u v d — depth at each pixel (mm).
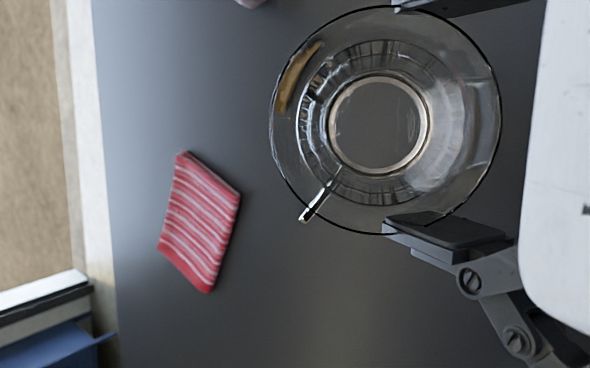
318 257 634
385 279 568
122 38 843
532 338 127
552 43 101
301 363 704
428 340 545
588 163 94
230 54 665
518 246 122
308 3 557
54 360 2747
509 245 147
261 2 588
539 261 109
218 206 741
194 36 709
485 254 140
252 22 624
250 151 680
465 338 513
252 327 767
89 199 2908
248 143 679
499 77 433
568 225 100
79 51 2588
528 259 112
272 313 725
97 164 2734
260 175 677
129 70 850
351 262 598
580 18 94
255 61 635
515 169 440
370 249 573
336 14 535
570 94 97
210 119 725
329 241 615
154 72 799
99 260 3003
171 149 814
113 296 2977
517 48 417
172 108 786
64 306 3104
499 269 129
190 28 711
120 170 952
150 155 864
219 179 733
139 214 938
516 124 431
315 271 644
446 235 152
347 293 613
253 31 626
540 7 399
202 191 762
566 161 99
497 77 434
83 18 2481
